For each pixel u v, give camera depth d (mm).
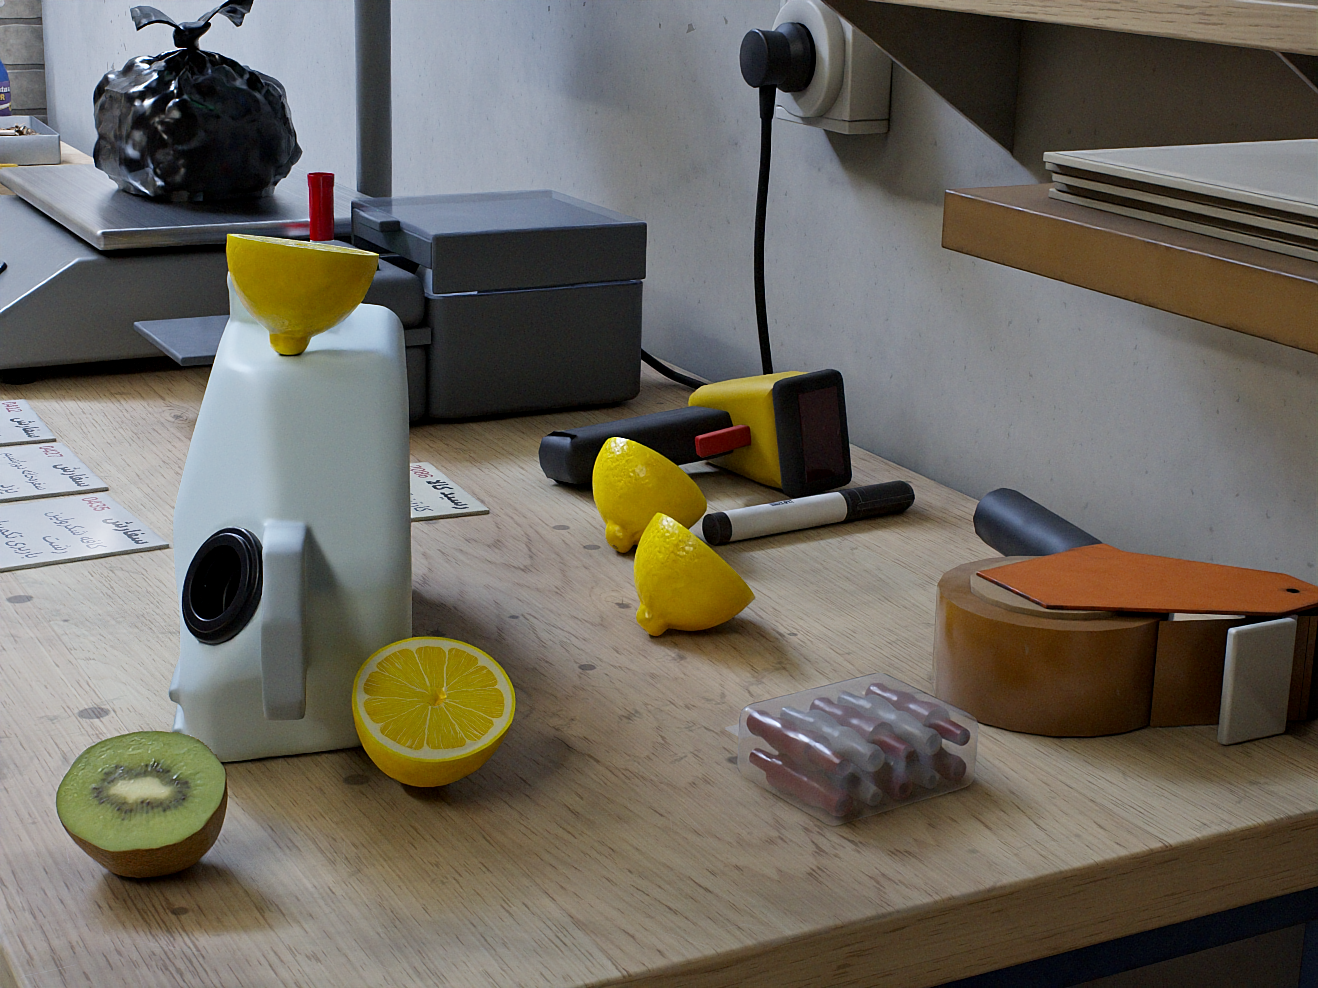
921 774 836
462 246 1345
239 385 874
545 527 1175
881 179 1311
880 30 1132
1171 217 585
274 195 1598
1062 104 1151
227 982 694
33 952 709
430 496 1218
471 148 1863
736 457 1268
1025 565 962
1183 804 847
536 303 1380
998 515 1092
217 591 858
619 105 1607
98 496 1200
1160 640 910
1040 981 846
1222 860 826
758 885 770
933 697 866
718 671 973
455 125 1888
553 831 808
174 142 1521
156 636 996
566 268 1383
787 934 736
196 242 1464
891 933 755
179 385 1462
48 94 3278
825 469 1234
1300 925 1059
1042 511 1074
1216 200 563
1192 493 1094
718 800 839
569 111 1684
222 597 860
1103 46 1116
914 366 1301
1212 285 546
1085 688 902
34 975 695
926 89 1259
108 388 1448
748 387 1248
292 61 2256
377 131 1658
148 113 1525
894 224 1304
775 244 1430
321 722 859
